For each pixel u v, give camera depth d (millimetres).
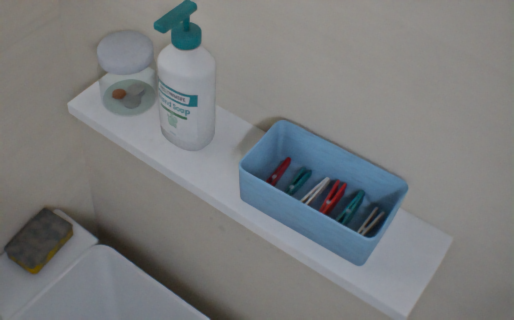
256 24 728
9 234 1128
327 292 934
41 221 1117
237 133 817
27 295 1045
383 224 644
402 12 591
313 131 764
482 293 720
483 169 625
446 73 595
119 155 1117
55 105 1078
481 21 540
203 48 725
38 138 1080
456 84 594
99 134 1123
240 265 1057
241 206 735
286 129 754
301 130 740
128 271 1106
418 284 659
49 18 974
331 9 646
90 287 1161
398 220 719
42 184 1145
